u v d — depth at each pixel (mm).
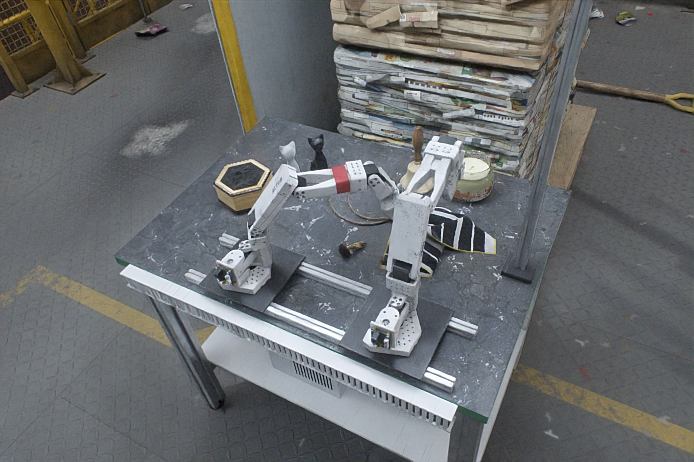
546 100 1646
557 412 1589
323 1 1968
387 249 1126
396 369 899
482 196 1185
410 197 825
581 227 2101
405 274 874
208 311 1057
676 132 2465
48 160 2730
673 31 3111
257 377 1484
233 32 1546
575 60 733
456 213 1154
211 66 3308
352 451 1556
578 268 1960
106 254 2217
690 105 2600
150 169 2608
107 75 3329
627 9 3355
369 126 1663
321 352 968
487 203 1203
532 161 1741
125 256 1181
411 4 1340
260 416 1656
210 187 1327
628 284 1892
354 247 1117
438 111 1504
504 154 1487
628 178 2277
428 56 1426
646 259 1964
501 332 964
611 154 2396
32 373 1840
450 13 1308
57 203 2480
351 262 1112
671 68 2843
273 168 1361
